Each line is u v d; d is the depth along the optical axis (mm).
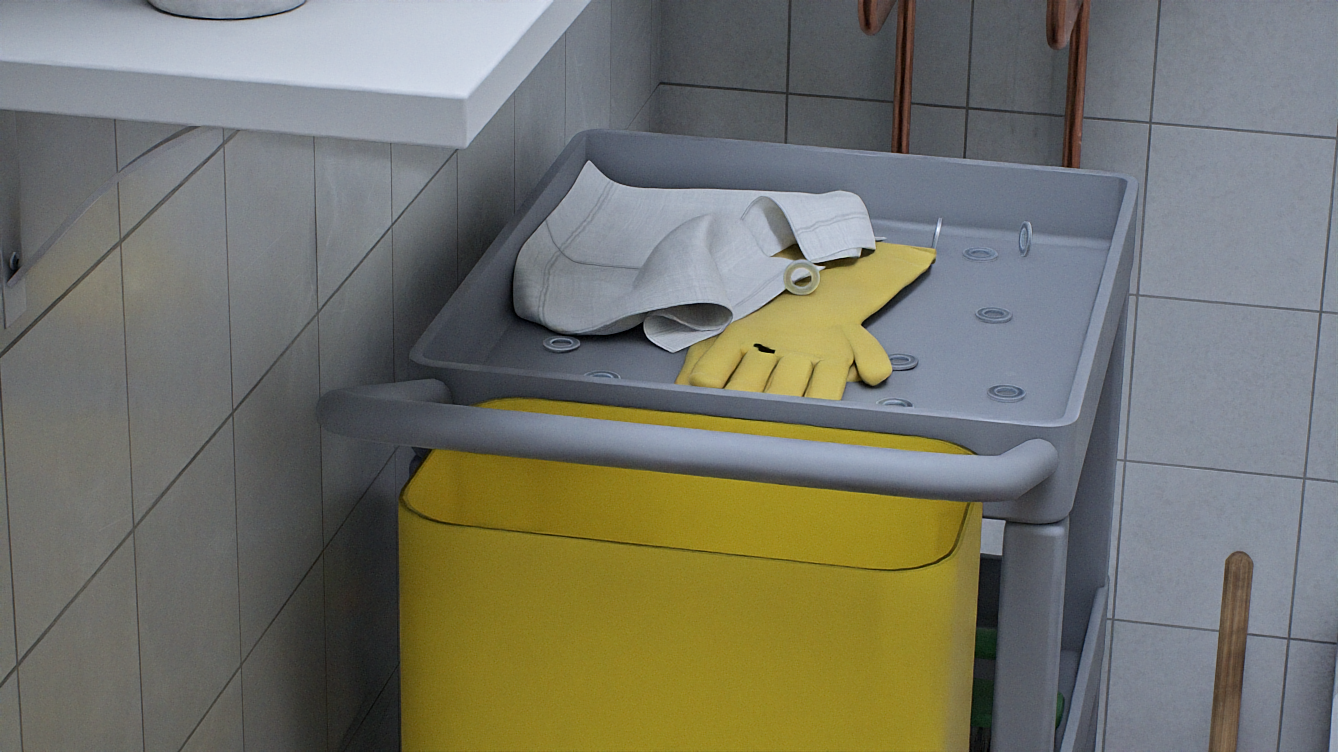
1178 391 2862
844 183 2411
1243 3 2727
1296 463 2864
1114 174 2368
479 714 1880
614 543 1824
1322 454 2856
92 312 1593
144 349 1668
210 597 1807
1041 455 1874
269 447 1883
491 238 2335
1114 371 2389
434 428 1770
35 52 1325
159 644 1732
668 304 2187
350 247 2001
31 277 1513
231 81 1303
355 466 2057
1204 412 2864
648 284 2210
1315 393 2837
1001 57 2786
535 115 2427
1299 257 2796
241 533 1849
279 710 1950
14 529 1522
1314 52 2730
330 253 1962
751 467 1740
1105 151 2797
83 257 1574
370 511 2100
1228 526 2898
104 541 1638
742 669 1835
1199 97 2764
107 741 1670
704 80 2847
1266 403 2849
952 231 2405
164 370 1700
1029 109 2797
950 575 1817
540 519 2032
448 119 1290
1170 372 2857
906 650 1816
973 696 2331
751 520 2003
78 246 1566
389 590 2161
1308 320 2815
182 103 1311
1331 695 2936
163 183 1672
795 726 1842
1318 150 2759
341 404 1794
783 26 2815
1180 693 2965
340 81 1298
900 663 1818
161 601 1729
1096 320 2111
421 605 1868
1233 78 2752
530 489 2025
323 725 2043
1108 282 2173
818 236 2293
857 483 1731
